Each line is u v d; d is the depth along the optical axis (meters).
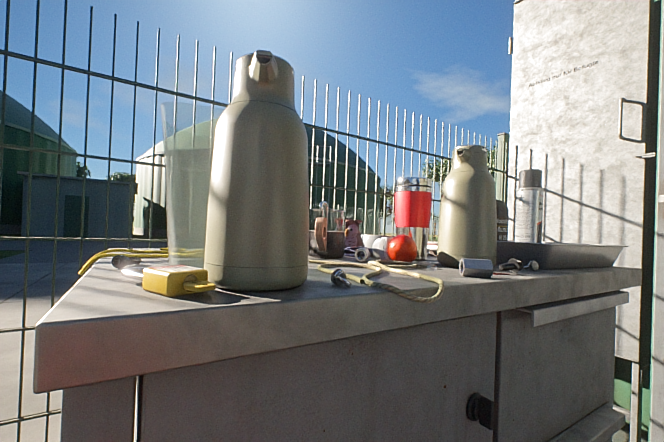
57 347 0.184
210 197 0.304
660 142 1.063
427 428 0.406
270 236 0.284
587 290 0.579
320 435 0.321
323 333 0.280
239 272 0.279
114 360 0.199
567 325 0.616
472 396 0.451
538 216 0.861
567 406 0.621
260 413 0.287
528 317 0.537
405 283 0.375
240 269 0.279
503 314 0.496
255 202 0.281
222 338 0.234
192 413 0.256
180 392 0.251
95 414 0.228
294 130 0.303
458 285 0.381
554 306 0.517
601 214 1.261
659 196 1.043
